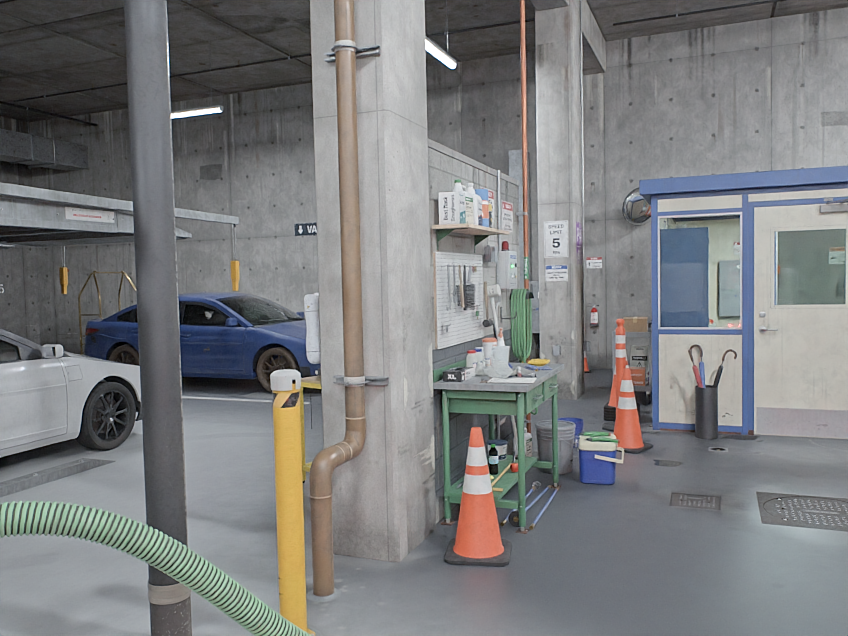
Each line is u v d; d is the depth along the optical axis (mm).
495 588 3652
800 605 3389
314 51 4028
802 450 6309
